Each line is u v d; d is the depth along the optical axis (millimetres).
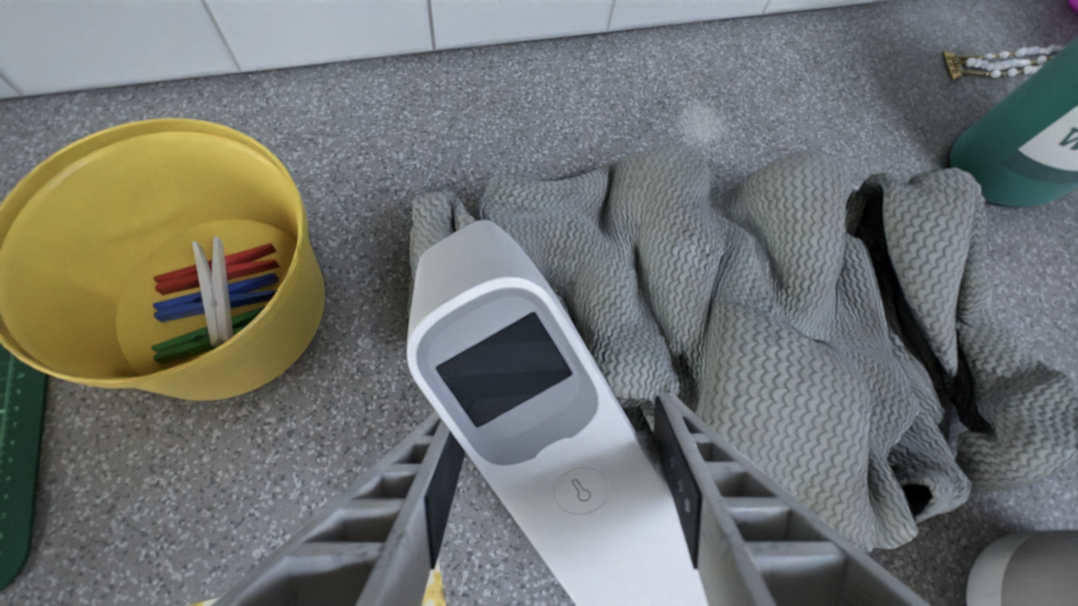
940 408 339
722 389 280
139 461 322
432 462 122
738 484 117
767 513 104
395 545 95
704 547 108
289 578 94
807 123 467
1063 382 312
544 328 127
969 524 351
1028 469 295
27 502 306
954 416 378
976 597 313
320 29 414
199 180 344
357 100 434
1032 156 401
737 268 327
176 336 345
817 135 463
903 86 493
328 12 403
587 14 461
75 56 388
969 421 355
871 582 86
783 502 105
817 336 344
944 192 323
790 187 328
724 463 119
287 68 440
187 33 392
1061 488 366
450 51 461
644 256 334
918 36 520
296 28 409
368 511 106
